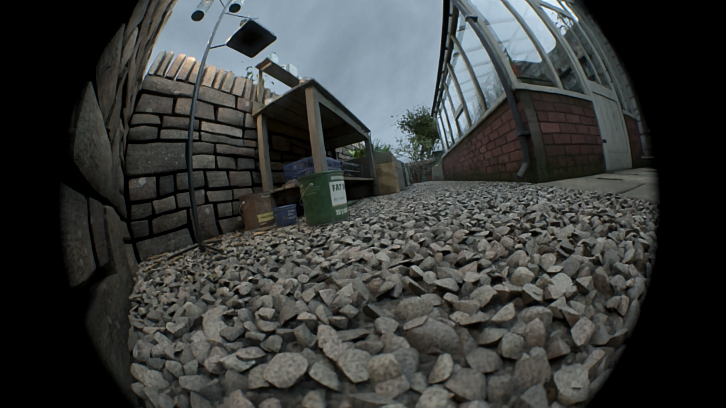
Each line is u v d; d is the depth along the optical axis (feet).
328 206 2.149
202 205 2.345
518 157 2.775
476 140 5.258
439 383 0.193
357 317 0.483
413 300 0.465
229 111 2.873
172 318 0.337
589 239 0.256
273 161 4.496
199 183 2.296
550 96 1.633
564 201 0.816
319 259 1.009
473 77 3.892
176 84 1.473
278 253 1.311
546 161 2.017
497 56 2.120
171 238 1.686
